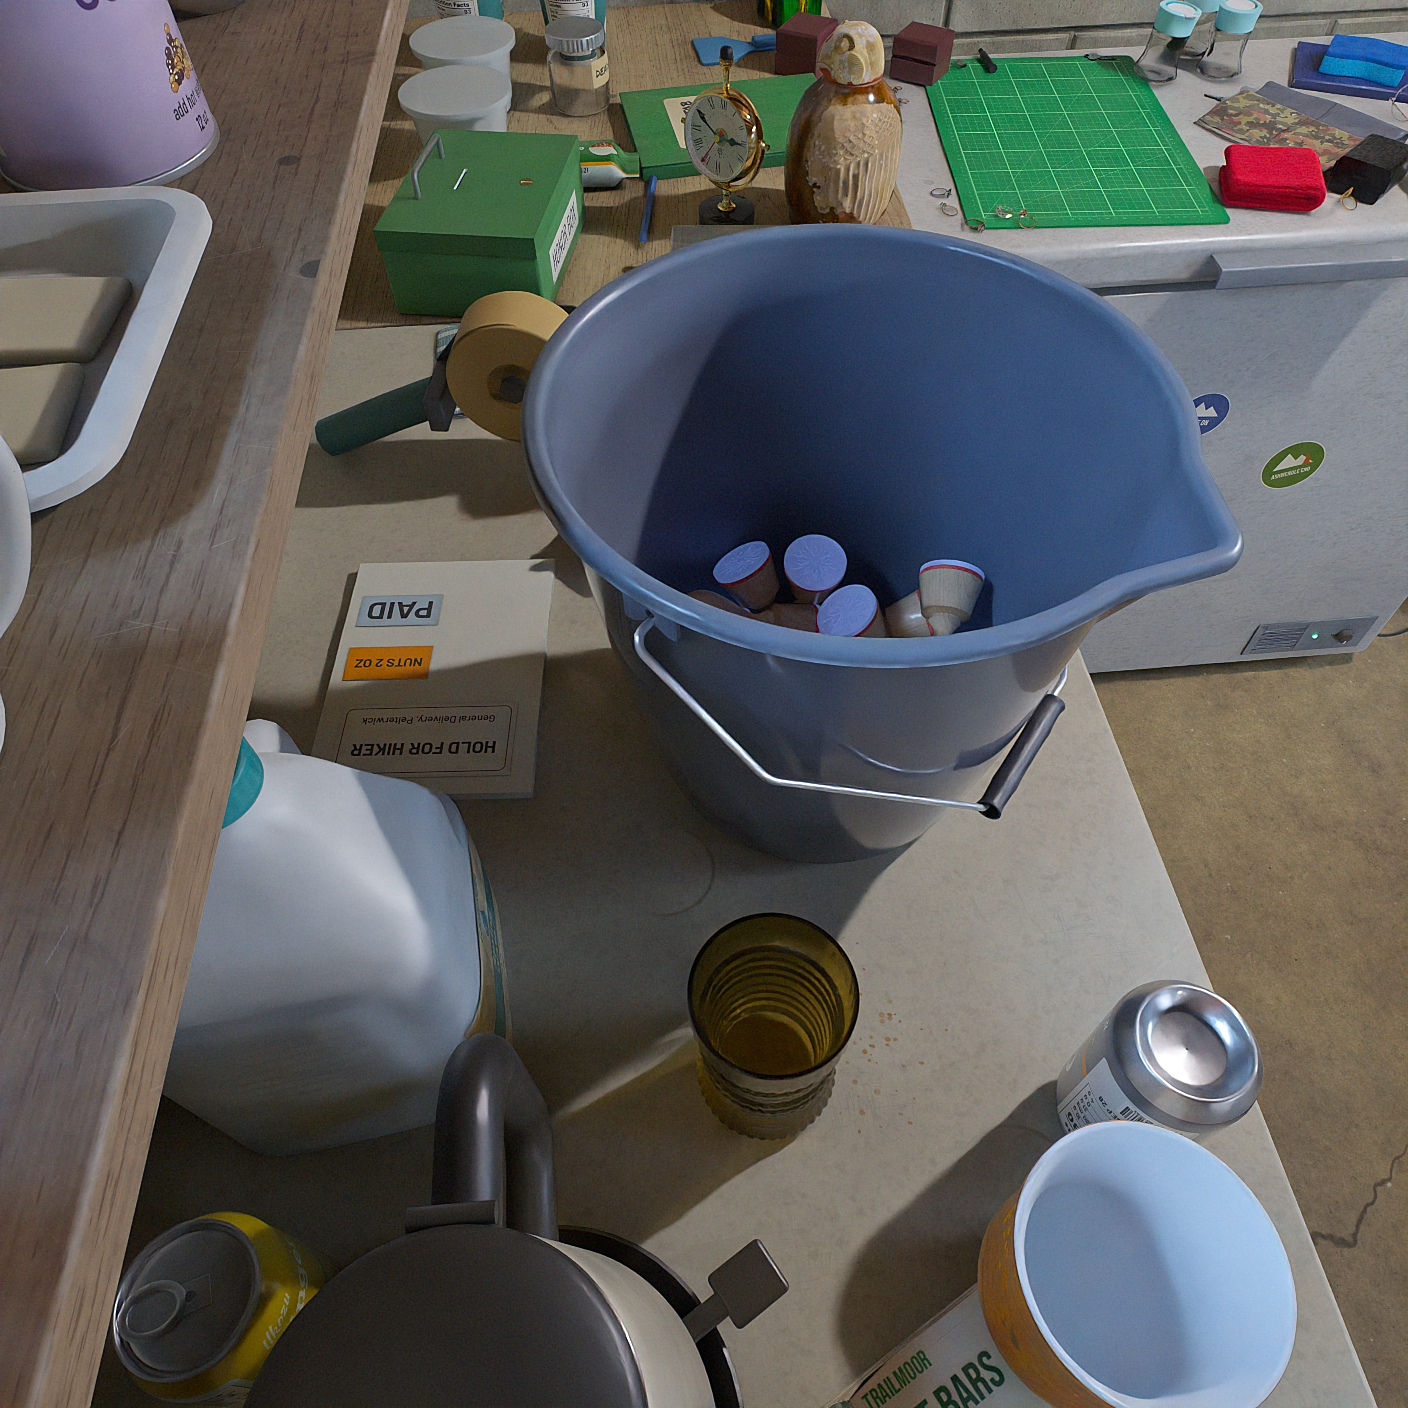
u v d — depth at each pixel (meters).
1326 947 1.537
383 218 0.938
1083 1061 0.489
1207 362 1.284
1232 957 1.530
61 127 0.374
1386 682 1.832
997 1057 0.560
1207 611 1.688
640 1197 0.521
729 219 1.051
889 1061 0.559
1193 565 0.401
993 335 0.561
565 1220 0.515
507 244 0.921
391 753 0.676
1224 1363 0.306
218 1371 0.382
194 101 0.404
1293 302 1.224
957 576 0.621
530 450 0.449
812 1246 0.506
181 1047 0.397
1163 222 1.162
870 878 0.625
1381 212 1.174
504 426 0.810
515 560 0.781
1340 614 1.726
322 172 0.406
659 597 0.396
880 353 0.600
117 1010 0.203
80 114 0.373
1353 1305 1.260
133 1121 0.199
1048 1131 0.537
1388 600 1.706
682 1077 0.556
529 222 0.930
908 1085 0.552
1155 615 1.685
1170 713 1.799
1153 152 1.259
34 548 0.282
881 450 0.645
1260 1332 0.300
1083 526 0.545
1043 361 0.546
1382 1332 1.243
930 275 0.559
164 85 0.387
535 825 0.651
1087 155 1.258
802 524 0.692
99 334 0.328
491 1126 0.348
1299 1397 0.466
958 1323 0.371
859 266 0.566
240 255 0.370
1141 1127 0.324
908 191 1.219
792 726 0.452
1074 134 1.290
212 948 0.391
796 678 0.417
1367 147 1.182
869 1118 0.542
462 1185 0.335
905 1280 0.497
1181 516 0.437
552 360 0.489
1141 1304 0.368
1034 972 0.588
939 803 0.511
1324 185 1.157
